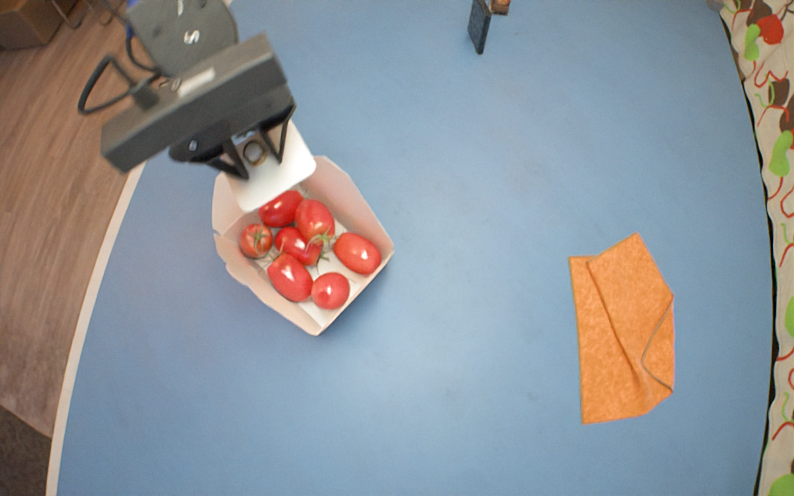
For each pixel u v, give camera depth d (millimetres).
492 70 743
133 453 561
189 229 667
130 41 272
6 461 1215
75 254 1485
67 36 1904
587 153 688
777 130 628
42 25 1769
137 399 586
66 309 1418
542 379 583
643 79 738
